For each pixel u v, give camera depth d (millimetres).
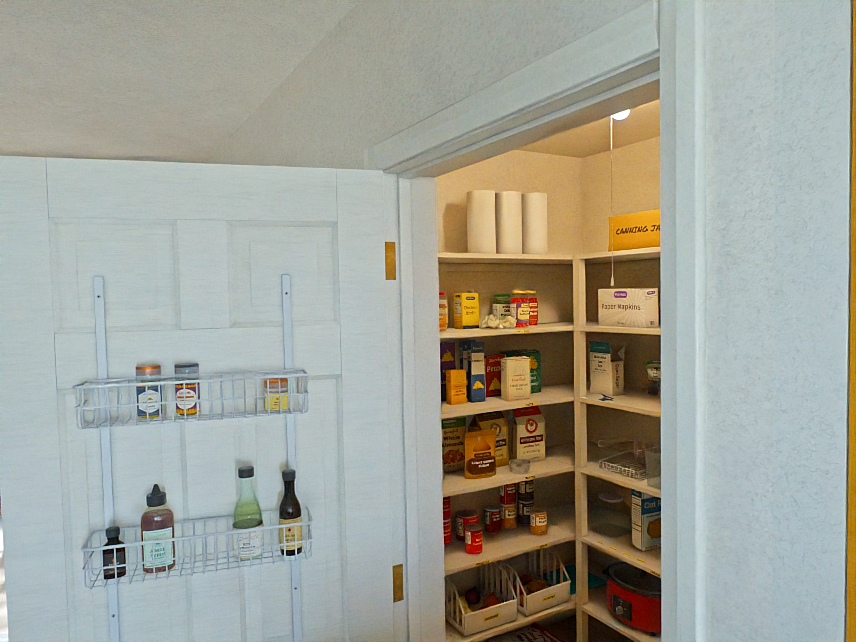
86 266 1211
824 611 606
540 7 927
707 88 693
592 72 828
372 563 1398
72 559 1230
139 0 1460
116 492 1242
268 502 1329
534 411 2940
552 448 3160
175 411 1276
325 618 1374
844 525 587
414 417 1463
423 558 1500
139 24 1586
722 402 693
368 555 1394
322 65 1706
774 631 651
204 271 1271
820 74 589
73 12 1512
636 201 2961
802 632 626
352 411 1371
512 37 987
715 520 707
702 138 694
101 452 1223
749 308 661
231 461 1301
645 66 781
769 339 643
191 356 1270
